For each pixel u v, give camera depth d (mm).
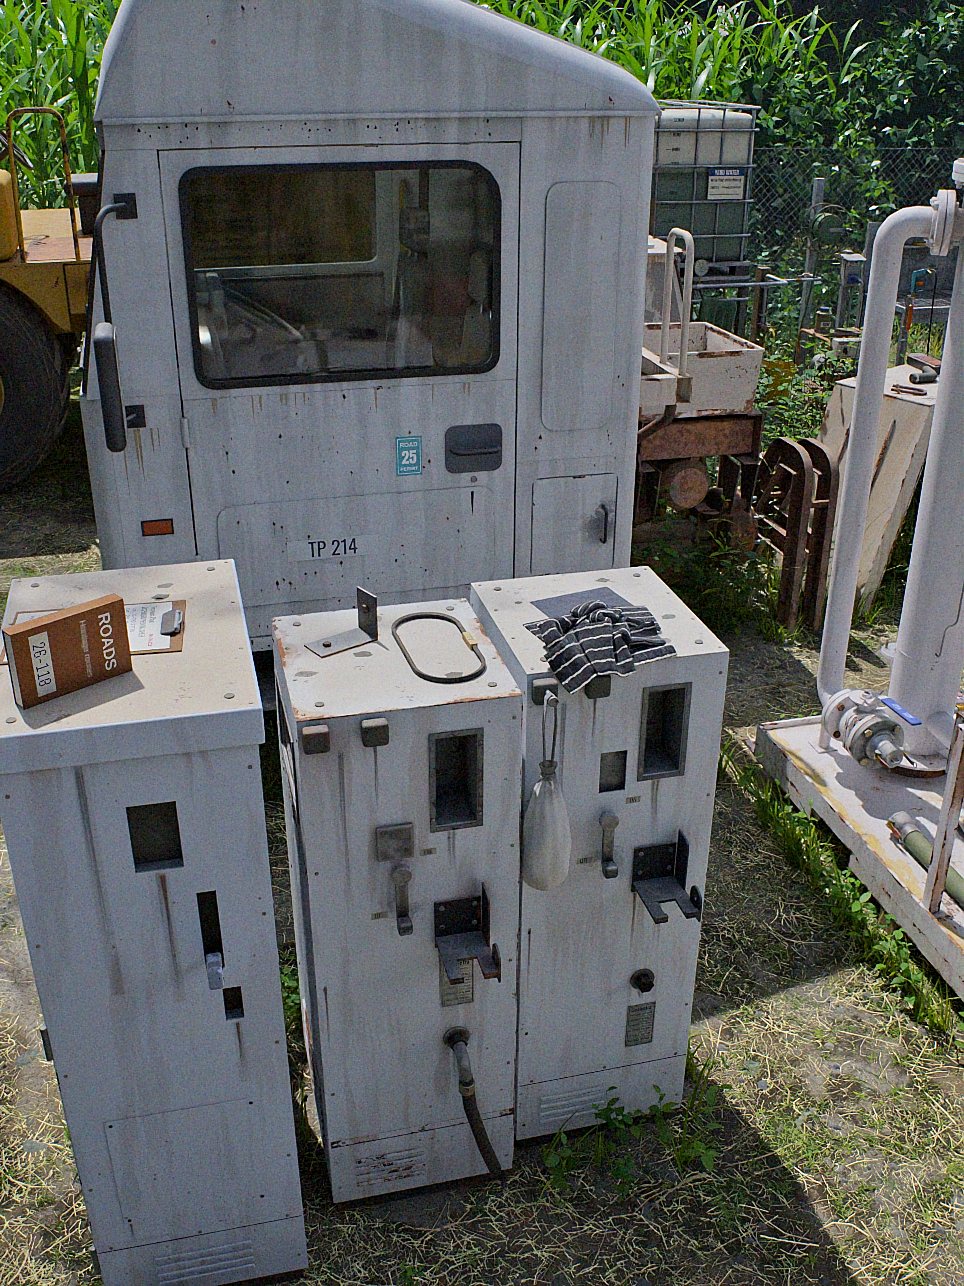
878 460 5896
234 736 2098
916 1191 2969
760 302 9085
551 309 3895
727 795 4561
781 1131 3144
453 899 2576
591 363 4005
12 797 2058
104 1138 2425
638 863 2759
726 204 8420
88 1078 2351
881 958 3685
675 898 2725
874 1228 2875
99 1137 2421
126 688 2145
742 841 4299
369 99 3503
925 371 6183
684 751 2659
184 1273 2637
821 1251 2821
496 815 2515
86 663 2134
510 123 3626
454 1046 2714
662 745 2766
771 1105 3223
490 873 2575
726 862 4184
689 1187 2989
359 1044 2691
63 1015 2274
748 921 3908
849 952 3771
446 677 2441
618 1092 3075
